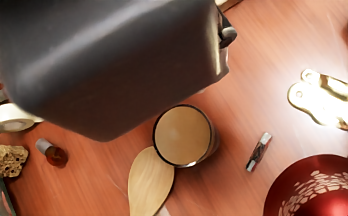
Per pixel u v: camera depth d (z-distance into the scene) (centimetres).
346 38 27.9
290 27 29.9
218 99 31.3
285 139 28.6
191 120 25.6
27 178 38.0
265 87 29.9
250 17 31.4
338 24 28.3
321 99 27.5
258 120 29.7
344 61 27.7
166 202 31.5
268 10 30.9
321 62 28.4
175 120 26.1
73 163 35.9
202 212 30.2
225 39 11.1
